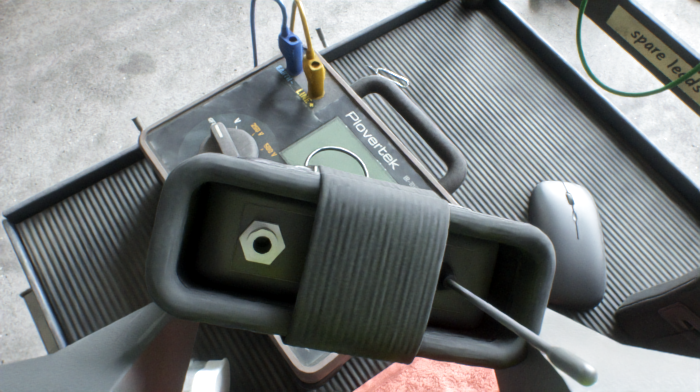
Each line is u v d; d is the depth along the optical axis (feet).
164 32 5.134
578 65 5.206
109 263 1.265
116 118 4.678
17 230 1.300
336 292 0.282
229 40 5.129
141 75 4.896
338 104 1.238
